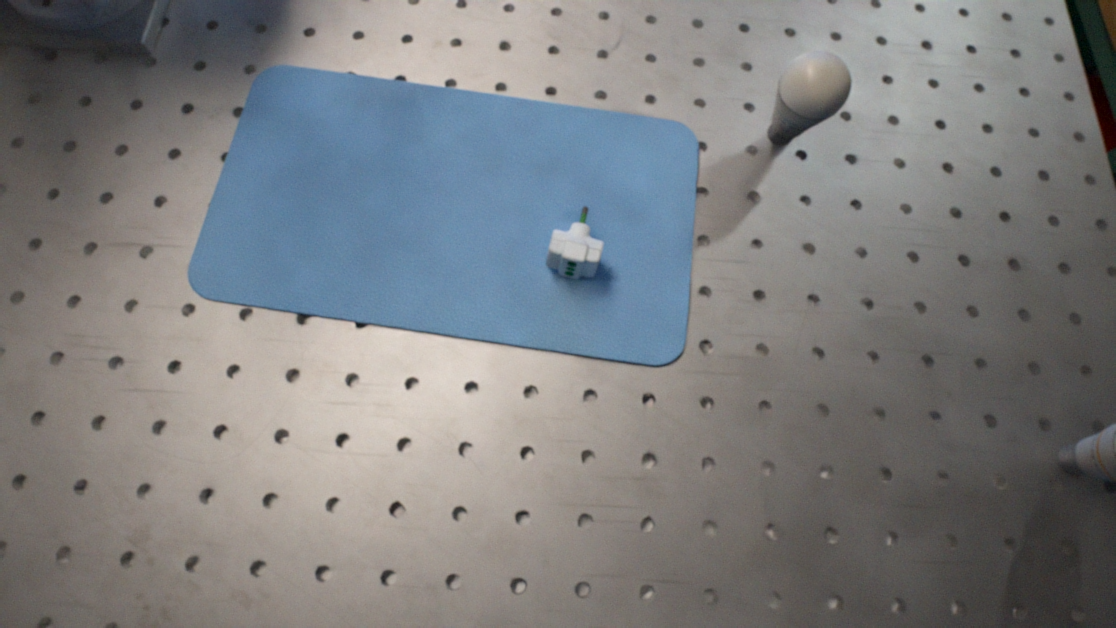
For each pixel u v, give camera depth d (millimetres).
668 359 528
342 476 489
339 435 502
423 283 538
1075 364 548
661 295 545
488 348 527
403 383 514
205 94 592
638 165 585
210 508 476
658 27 642
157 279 532
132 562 472
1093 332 558
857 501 501
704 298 563
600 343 529
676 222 568
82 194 553
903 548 492
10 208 546
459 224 557
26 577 454
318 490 484
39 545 462
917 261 574
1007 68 649
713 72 628
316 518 478
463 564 473
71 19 574
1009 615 479
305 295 530
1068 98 648
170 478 482
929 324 553
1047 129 627
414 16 632
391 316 528
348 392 510
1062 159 616
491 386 517
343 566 468
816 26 653
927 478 510
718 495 498
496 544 478
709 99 617
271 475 486
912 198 593
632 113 607
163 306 525
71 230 542
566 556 478
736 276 558
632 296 544
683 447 509
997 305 562
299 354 517
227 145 576
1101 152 621
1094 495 512
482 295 538
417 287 537
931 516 500
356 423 502
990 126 625
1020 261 577
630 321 537
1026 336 554
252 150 571
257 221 549
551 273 547
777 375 531
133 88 590
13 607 447
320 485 486
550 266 538
